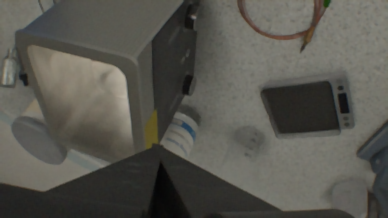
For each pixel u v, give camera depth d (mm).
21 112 646
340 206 542
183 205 57
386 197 425
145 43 286
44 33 290
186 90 446
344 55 401
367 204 527
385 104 427
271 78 467
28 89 685
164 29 314
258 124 542
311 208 663
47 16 313
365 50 385
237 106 529
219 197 61
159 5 337
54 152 496
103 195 54
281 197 669
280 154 575
